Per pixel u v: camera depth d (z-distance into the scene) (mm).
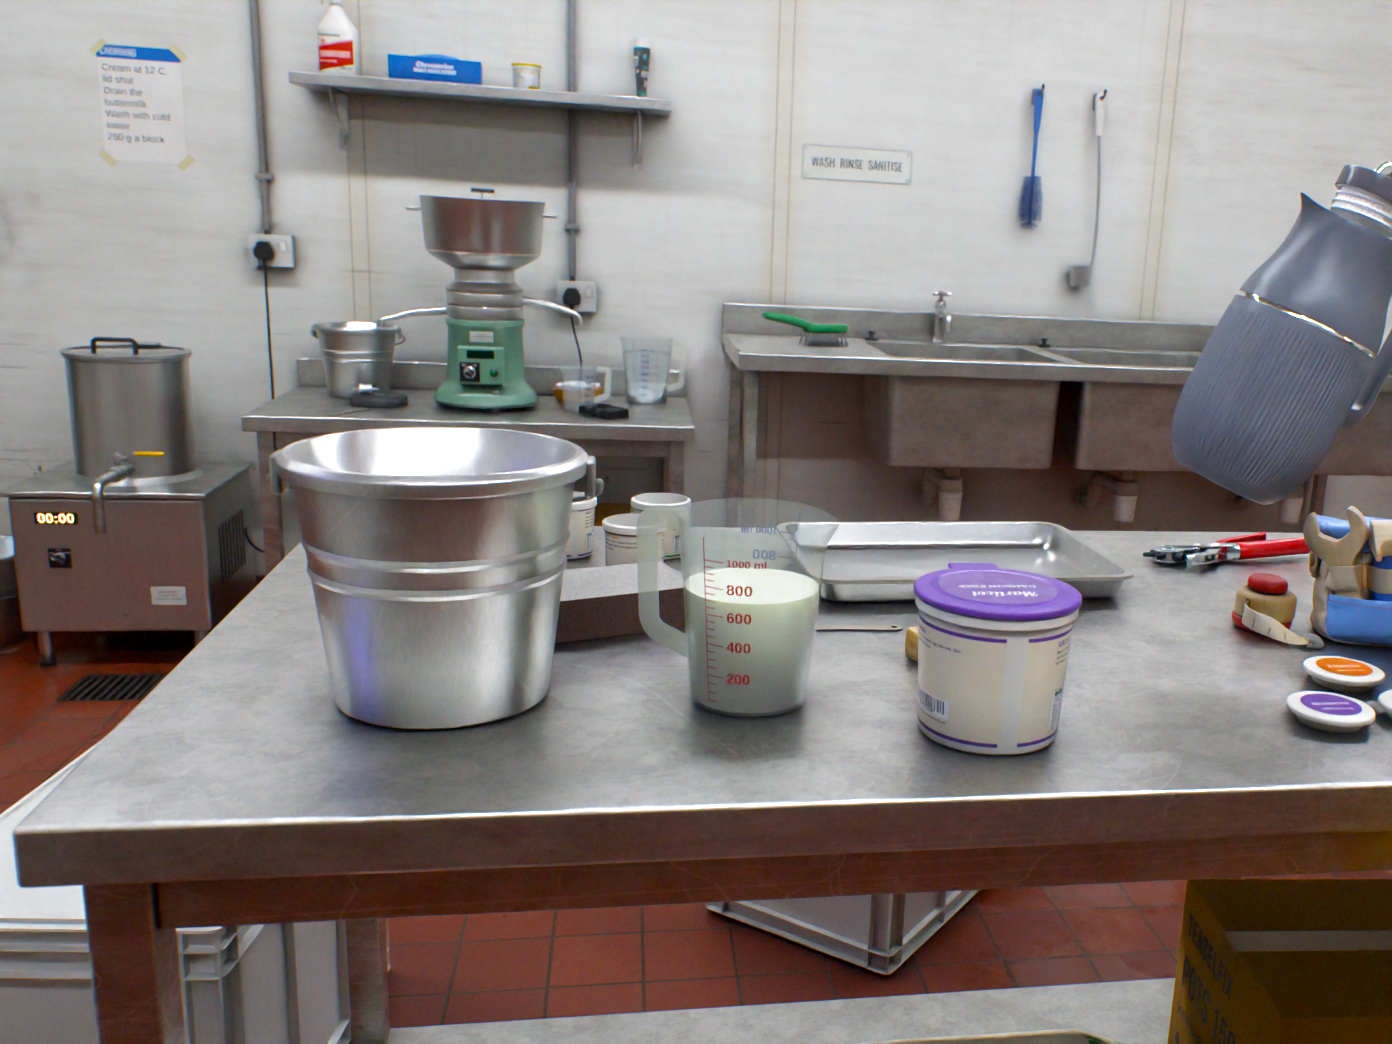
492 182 3735
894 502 4205
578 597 1154
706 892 898
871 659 1153
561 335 3876
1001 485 4262
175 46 3497
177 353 3408
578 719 979
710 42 3756
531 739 937
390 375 3611
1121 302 4188
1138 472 4345
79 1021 1486
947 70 3904
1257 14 4044
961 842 890
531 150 3734
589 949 2224
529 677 979
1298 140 4169
